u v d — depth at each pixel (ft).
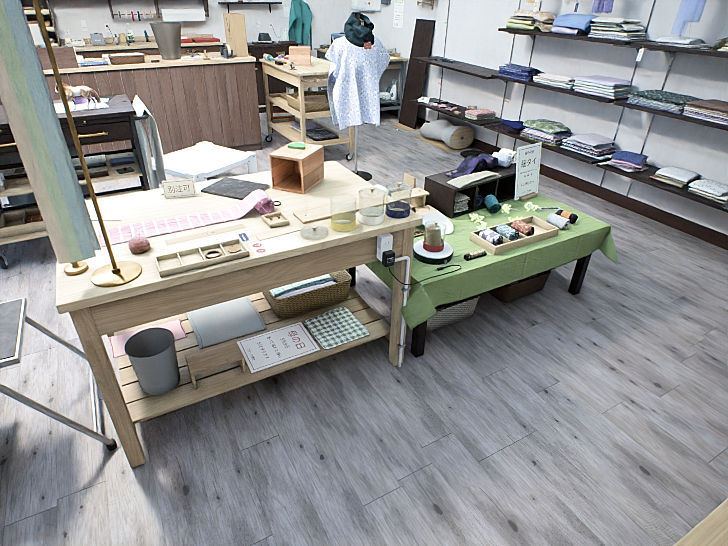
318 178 6.524
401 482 5.242
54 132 3.600
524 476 5.326
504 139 15.200
